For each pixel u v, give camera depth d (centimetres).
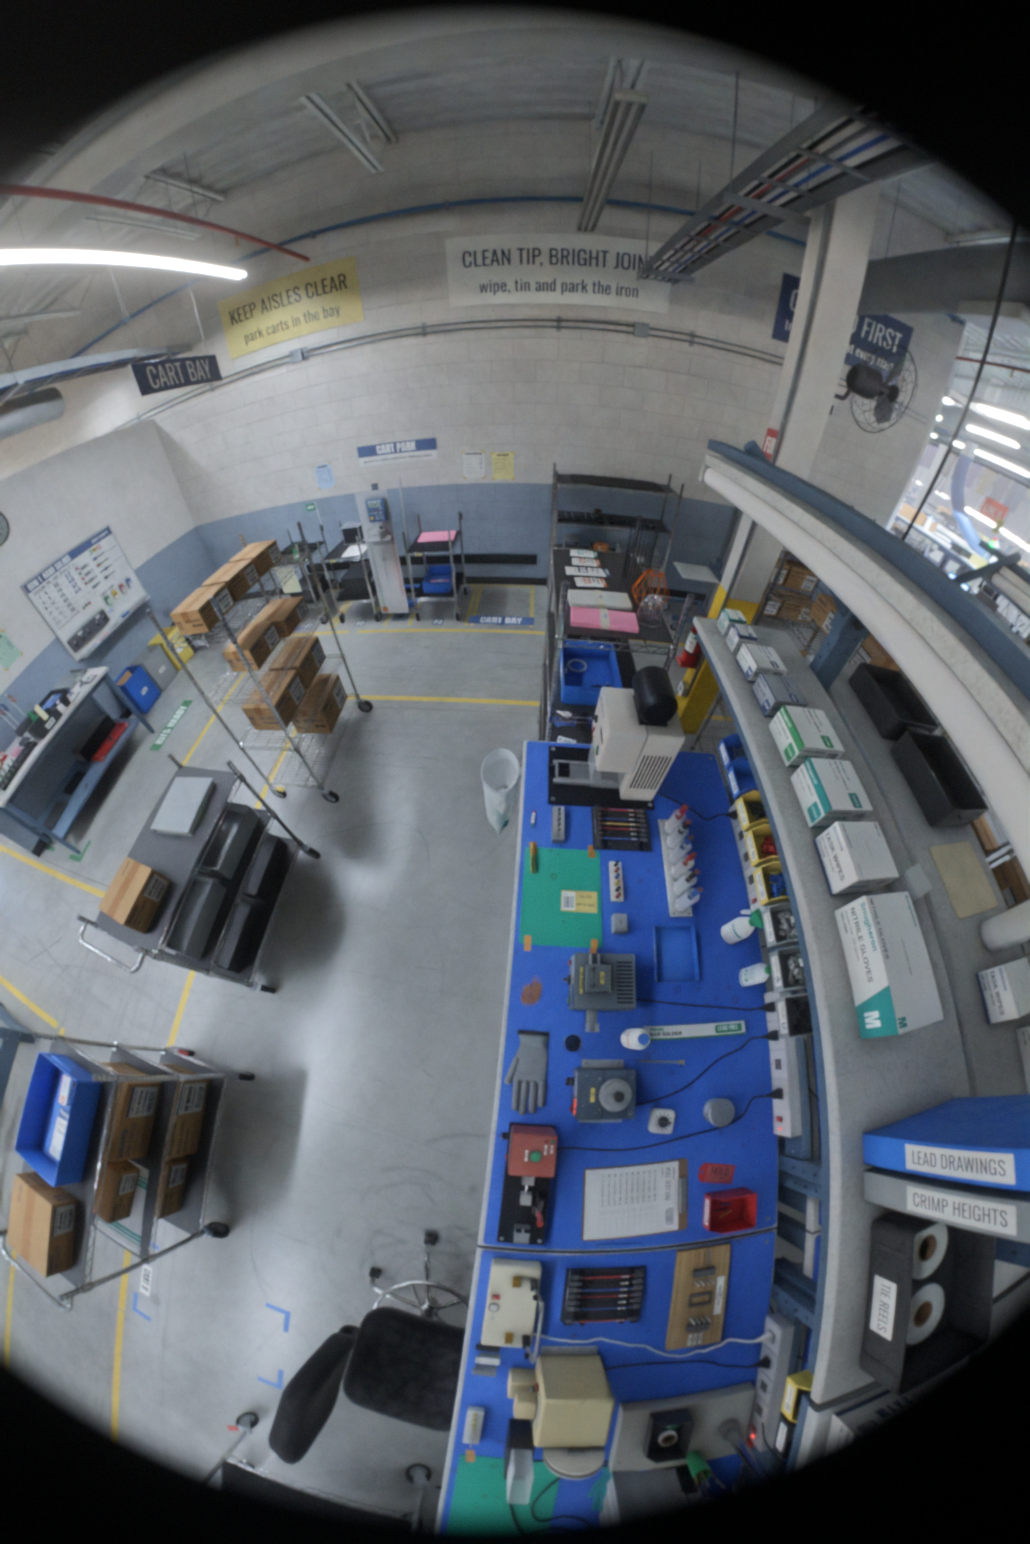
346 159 94.1
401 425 299.8
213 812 151.8
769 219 55.6
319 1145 135.6
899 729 80.4
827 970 48.1
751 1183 65.6
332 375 257.0
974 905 52.1
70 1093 72.4
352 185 114.3
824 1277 20.1
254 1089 150.3
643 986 108.0
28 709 219.8
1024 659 14.8
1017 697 15.0
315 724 265.8
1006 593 50.1
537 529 380.4
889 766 79.3
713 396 237.5
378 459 328.3
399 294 198.3
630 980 101.2
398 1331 55.5
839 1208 25.0
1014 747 14.6
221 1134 132.9
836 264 49.7
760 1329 34.2
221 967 162.8
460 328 222.0
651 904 124.4
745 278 145.5
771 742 78.6
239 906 193.6
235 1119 139.1
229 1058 159.0
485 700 314.8
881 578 27.2
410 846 238.6
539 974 113.2
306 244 153.0
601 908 124.8
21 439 232.8
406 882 224.1
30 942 185.4
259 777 277.3
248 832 181.0
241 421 285.6
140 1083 97.4
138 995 174.6
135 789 276.0
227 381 246.9
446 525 386.7
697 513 333.7
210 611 152.3
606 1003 97.9
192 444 298.2
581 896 127.8
